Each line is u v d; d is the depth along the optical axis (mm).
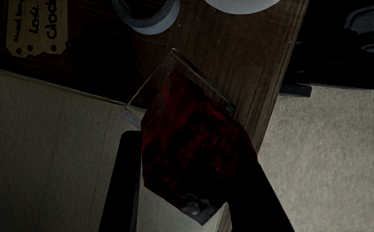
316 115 1074
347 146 1072
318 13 848
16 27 430
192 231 410
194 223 407
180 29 391
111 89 421
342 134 1068
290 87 887
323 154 1091
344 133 1066
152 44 400
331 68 885
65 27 417
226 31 381
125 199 70
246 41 378
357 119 1051
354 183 1088
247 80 386
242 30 377
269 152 1125
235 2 357
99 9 405
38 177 440
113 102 400
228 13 377
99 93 425
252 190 80
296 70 853
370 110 1039
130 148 91
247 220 80
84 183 428
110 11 403
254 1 353
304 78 863
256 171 87
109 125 406
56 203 442
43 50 428
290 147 1108
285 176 1129
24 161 440
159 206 412
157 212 415
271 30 371
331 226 1128
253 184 81
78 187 431
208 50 389
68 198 437
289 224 69
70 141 421
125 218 64
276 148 1118
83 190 430
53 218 447
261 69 381
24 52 434
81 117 412
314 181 1112
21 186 448
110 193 72
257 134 395
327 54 881
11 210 458
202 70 394
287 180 1130
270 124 1108
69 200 437
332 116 1064
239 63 384
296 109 1083
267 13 369
